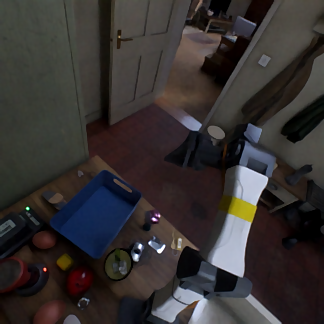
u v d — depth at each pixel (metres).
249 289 0.273
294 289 1.642
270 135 1.972
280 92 1.576
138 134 2.305
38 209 0.667
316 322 1.524
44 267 0.553
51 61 0.446
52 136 0.602
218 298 0.848
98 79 1.885
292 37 1.460
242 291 0.272
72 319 0.503
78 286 0.511
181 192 1.946
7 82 0.402
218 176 2.241
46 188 0.721
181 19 2.097
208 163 0.452
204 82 3.758
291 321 1.476
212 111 2.241
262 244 1.833
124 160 2.000
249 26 5.758
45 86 0.474
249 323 0.780
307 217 2.035
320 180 1.896
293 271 1.746
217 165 0.436
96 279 0.589
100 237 0.661
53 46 0.427
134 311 0.559
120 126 2.302
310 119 1.588
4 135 0.474
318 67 1.457
